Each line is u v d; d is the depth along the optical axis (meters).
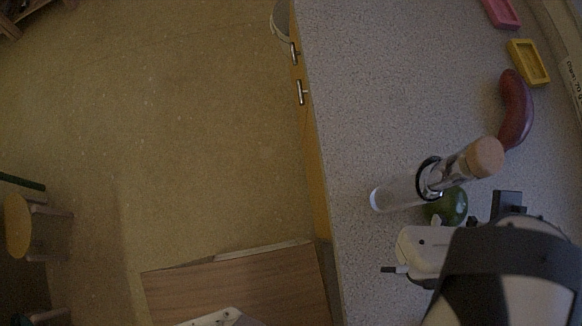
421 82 0.510
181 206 1.310
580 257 0.097
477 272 0.116
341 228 0.456
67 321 1.157
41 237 1.252
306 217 1.308
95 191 1.316
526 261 0.106
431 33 0.535
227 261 0.589
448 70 0.517
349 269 0.443
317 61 0.514
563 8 0.458
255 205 1.316
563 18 0.472
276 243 1.155
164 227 1.289
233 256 1.126
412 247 0.301
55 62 1.483
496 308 0.095
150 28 1.514
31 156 1.349
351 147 0.483
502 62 0.528
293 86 1.246
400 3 0.549
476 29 0.544
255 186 1.334
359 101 0.499
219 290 0.576
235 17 1.521
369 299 0.433
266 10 1.532
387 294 0.434
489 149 0.187
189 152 1.362
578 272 0.091
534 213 0.460
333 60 0.515
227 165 1.352
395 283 0.438
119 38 1.504
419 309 0.428
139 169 1.343
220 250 1.273
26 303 1.153
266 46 1.480
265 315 0.567
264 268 0.588
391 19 0.539
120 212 1.298
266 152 1.365
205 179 1.337
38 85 1.450
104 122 1.392
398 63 0.517
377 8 0.544
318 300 0.575
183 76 1.444
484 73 0.519
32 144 1.365
